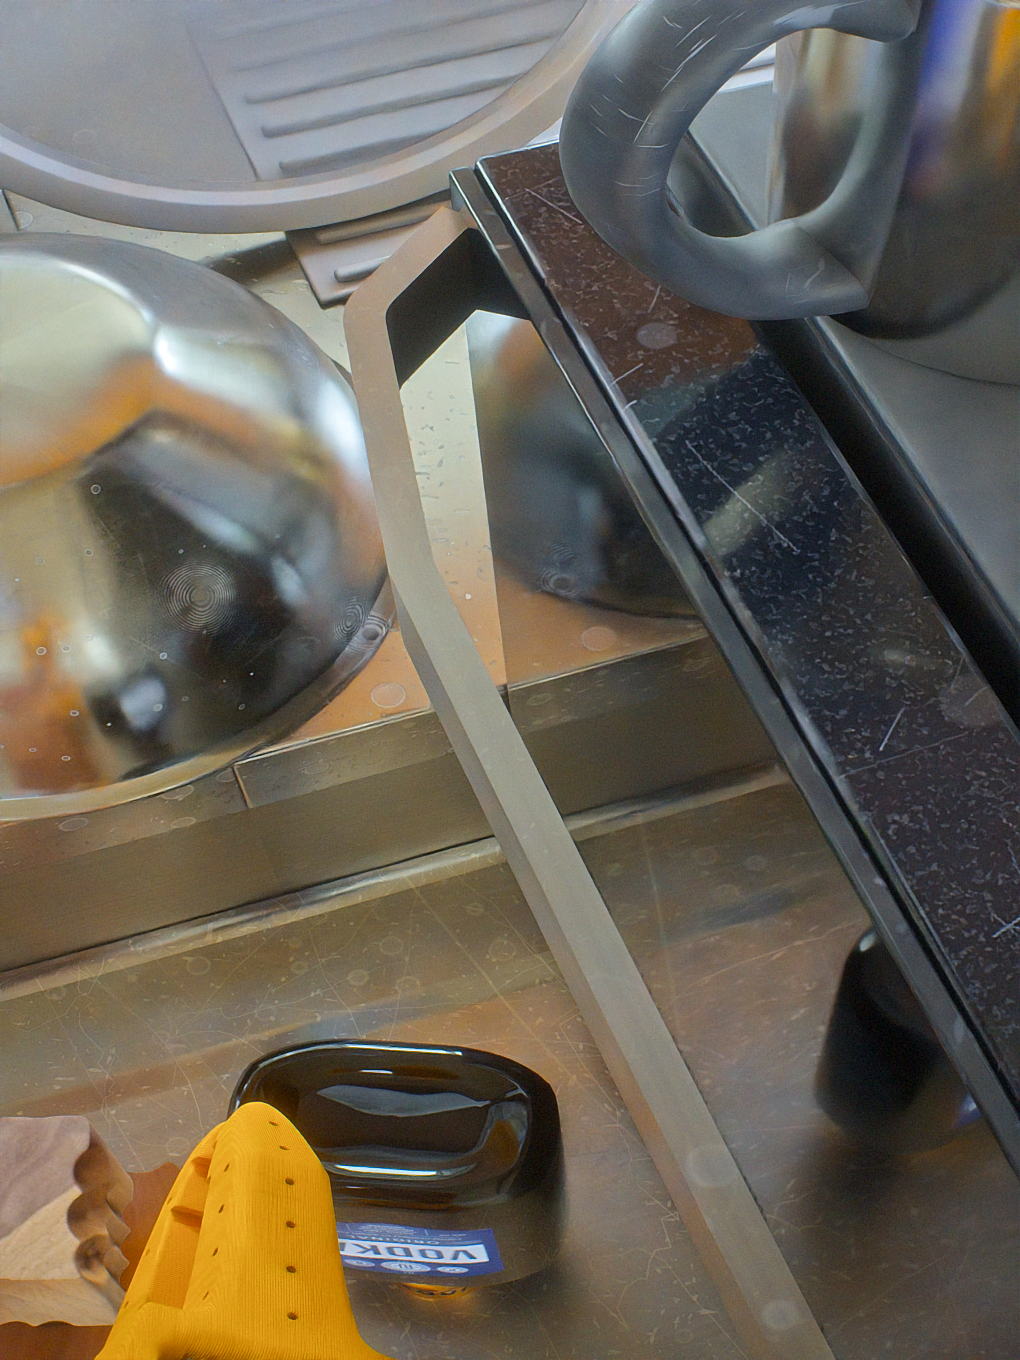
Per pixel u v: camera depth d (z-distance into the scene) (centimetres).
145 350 52.5
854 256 33.6
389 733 56.5
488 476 46.2
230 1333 30.9
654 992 52.2
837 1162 39.2
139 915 62.2
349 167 63.6
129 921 62.3
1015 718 34.1
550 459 39.3
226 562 52.3
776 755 31.9
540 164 38.1
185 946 63.9
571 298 36.4
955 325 33.7
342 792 59.4
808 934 34.3
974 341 33.8
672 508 34.2
